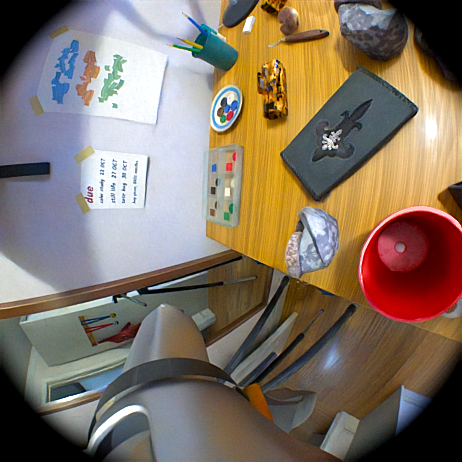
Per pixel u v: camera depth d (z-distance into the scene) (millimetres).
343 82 172
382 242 167
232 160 376
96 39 186
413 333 485
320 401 881
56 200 239
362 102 146
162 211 414
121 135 303
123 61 246
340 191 211
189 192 457
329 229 180
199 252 526
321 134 197
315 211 193
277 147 282
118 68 246
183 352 59
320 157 206
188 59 345
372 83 130
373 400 566
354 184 194
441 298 73
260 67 273
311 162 217
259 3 223
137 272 394
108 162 298
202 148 453
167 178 404
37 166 192
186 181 443
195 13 297
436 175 110
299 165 234
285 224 291
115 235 341
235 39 305
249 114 319
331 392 821
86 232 294
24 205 192
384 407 458
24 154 174
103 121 268
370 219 183
